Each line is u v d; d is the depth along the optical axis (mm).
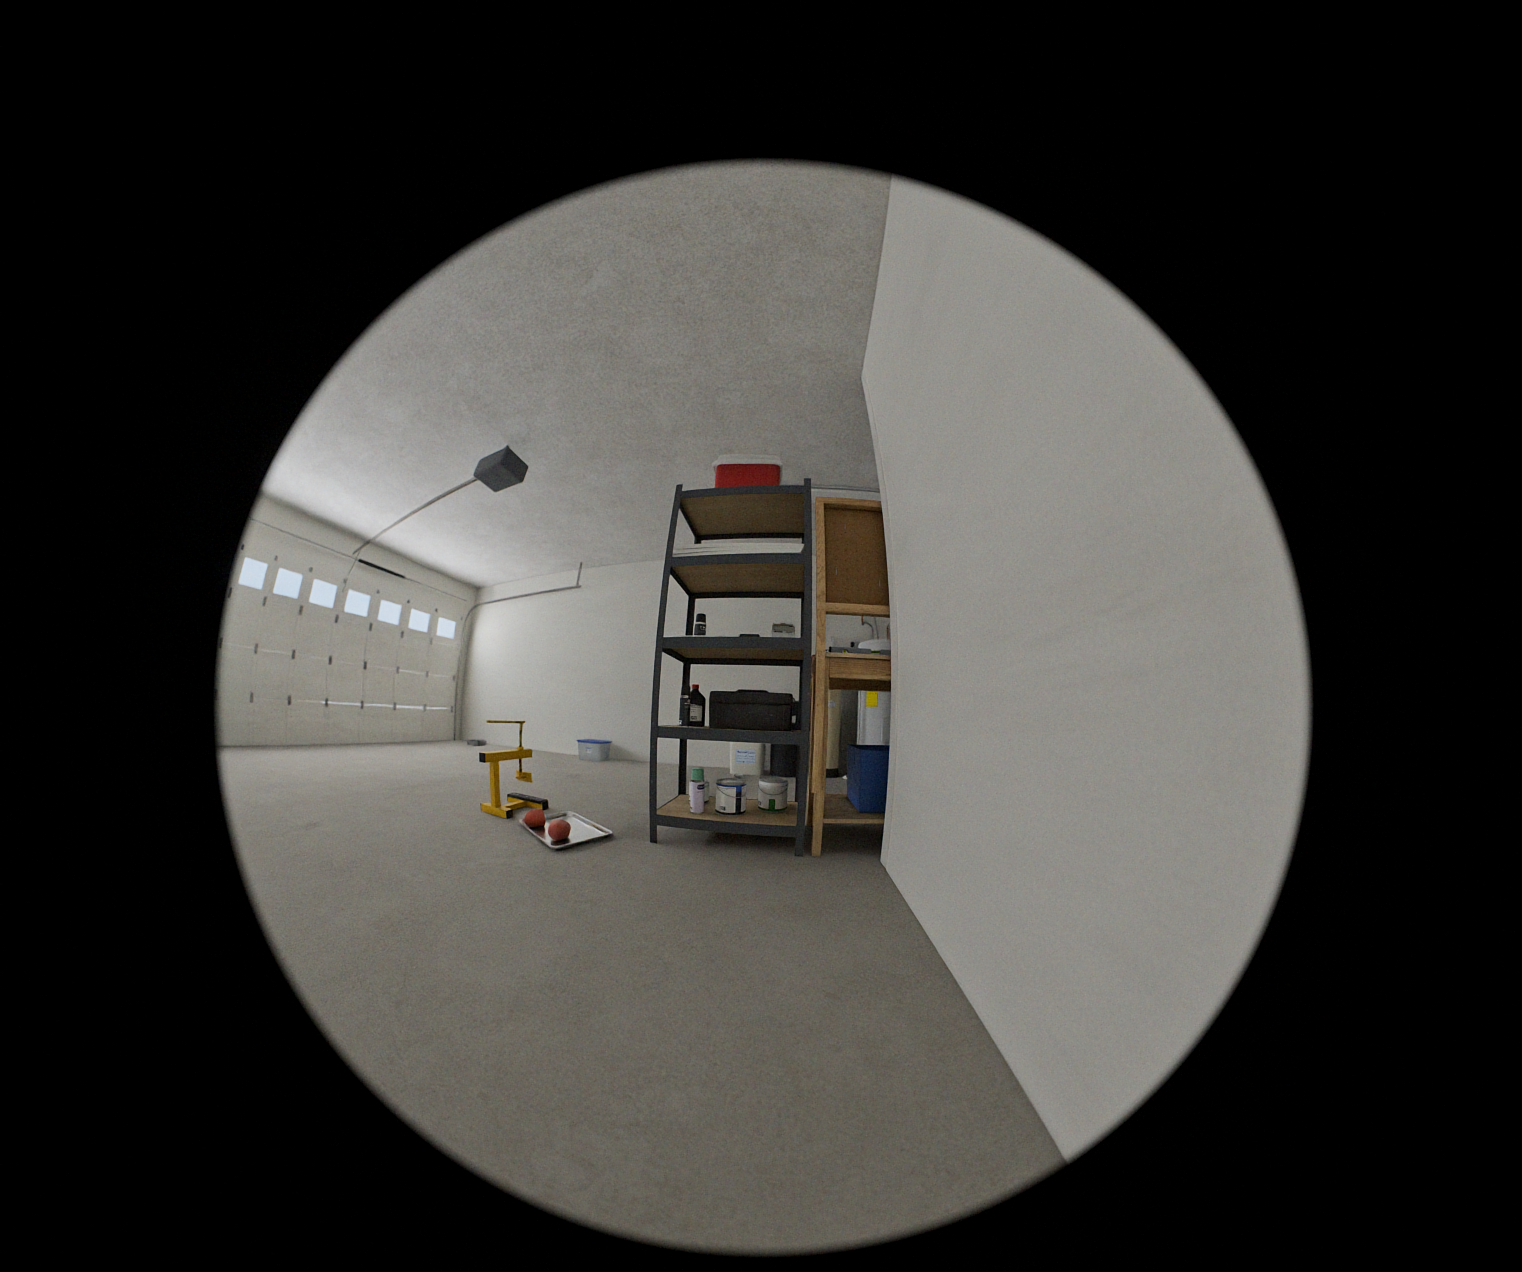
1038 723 430
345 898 383
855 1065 348
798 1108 271
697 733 1384
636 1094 271
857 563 1375
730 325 1055
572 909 765
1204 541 118
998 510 492
